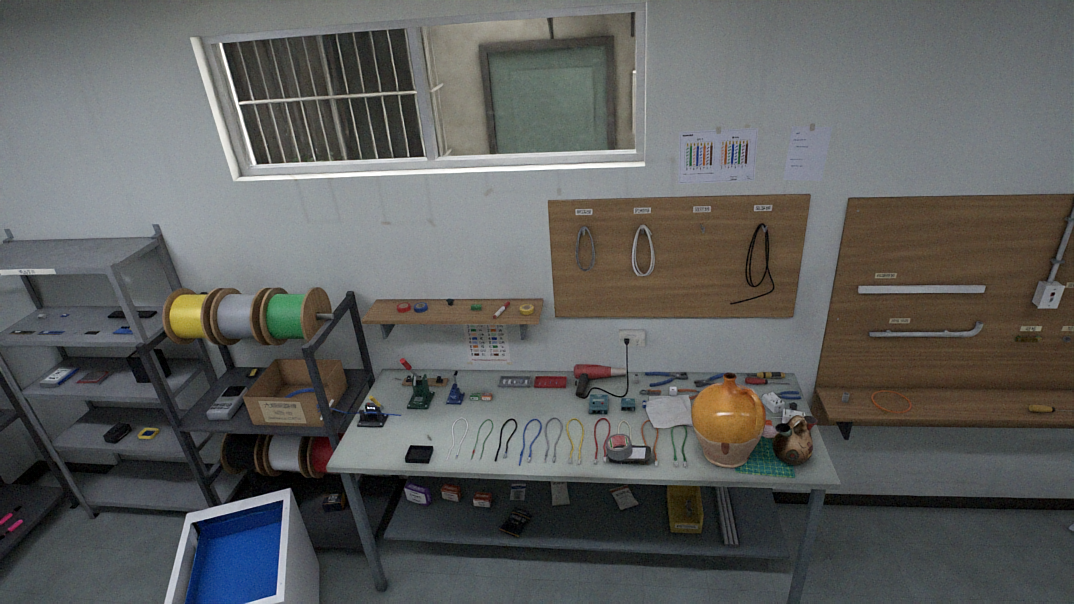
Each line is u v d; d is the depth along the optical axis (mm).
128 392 2954
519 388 2852
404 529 2979
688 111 2308
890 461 2990
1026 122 2177
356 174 2623
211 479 2990
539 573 2936
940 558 2831
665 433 2509
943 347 2633
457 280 2786
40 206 2864
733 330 2740
